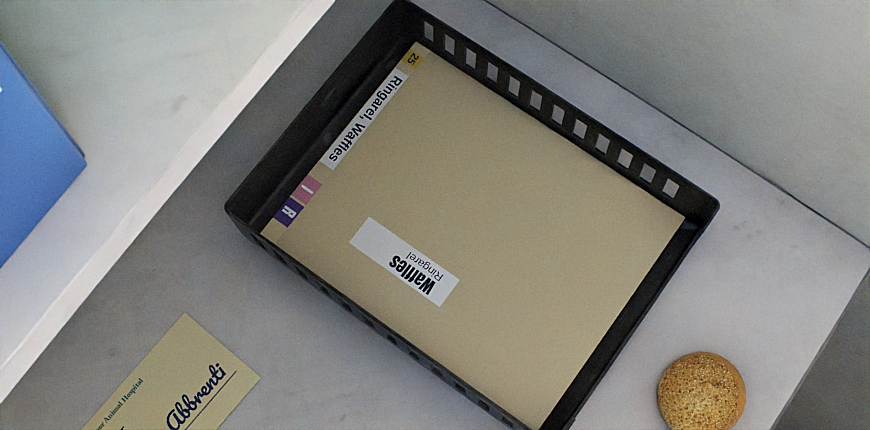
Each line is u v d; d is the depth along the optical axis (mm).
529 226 1042
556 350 1005
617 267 1027
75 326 1033
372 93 1095
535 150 1066
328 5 446
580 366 999
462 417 997
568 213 1045
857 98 867
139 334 1029
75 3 432
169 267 1049
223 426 1000
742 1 863
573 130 1055
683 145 1074
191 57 423
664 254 1035
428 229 1044
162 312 1035
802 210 1049
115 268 1050
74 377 1017
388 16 1063
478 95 1086
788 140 982
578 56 1105
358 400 1004
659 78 1039
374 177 1062
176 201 1070
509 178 1058
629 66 1057
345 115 1089
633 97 1091
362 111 1084
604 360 1006
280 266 1046
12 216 385
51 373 1019
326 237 1044
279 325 1028
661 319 1020
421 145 1071
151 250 1055
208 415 1002
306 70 1110
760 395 995
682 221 1040
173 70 421
